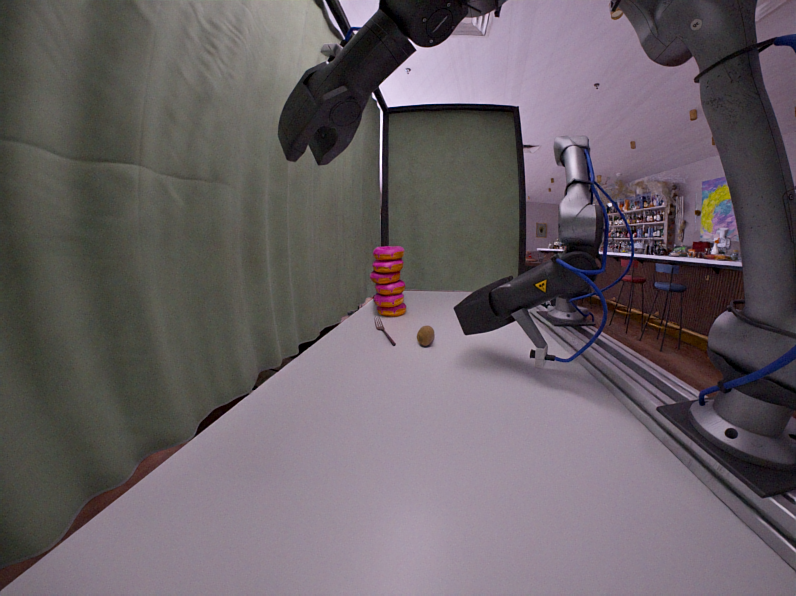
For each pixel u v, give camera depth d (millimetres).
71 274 114
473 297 434
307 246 557
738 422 112
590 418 261
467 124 1092
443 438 268
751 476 82
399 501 178
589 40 1254
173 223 219
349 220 824
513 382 387
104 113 113
